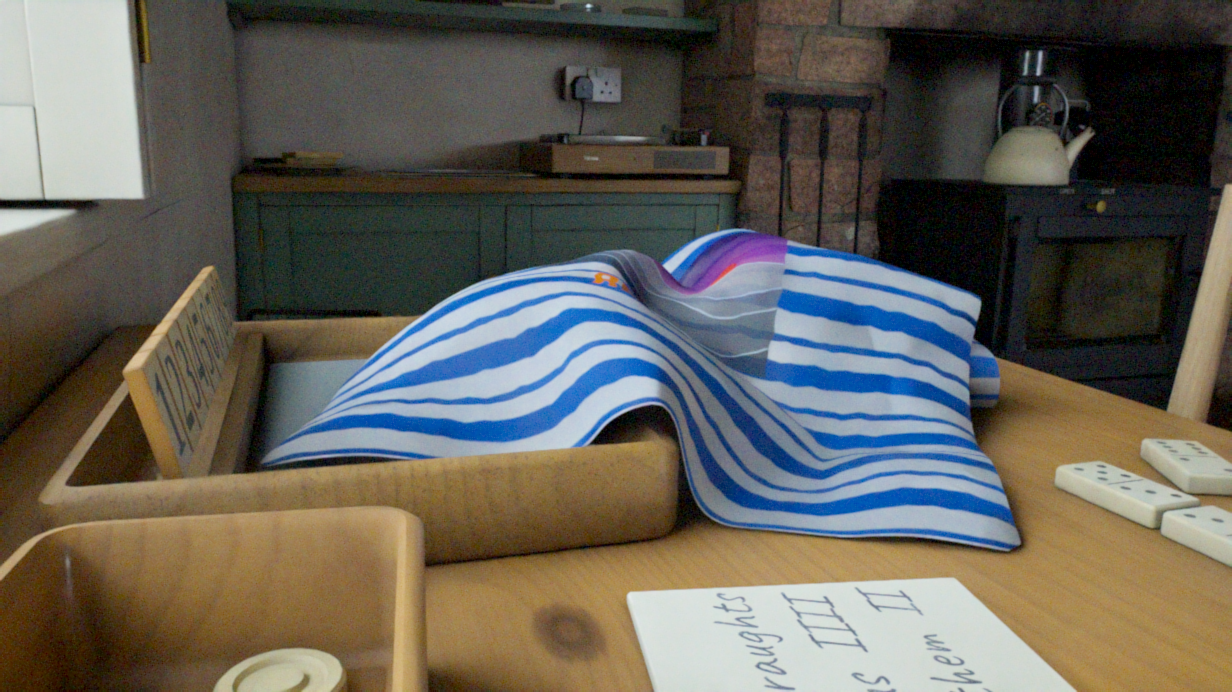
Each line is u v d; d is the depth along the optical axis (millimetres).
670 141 2408
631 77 2477
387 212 1970
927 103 2756
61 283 568
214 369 407
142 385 284
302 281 1954
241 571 232
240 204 1881
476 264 2056
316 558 236
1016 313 2185
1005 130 2476
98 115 572
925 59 2725
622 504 323
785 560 319
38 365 516
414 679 163
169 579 229
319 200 1925
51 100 564
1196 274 2279
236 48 2182
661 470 326
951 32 2236
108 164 579
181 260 1119
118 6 564
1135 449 446
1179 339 2352
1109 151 2863
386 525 237
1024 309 2190
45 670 214
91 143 574
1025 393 546
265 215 1900
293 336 530
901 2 2173
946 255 2354
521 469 310
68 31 559
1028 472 411
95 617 228
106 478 320
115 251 728
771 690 235
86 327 625
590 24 2174
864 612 276
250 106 2215
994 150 2248
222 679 218
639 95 2492
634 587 297
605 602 287
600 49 2435
